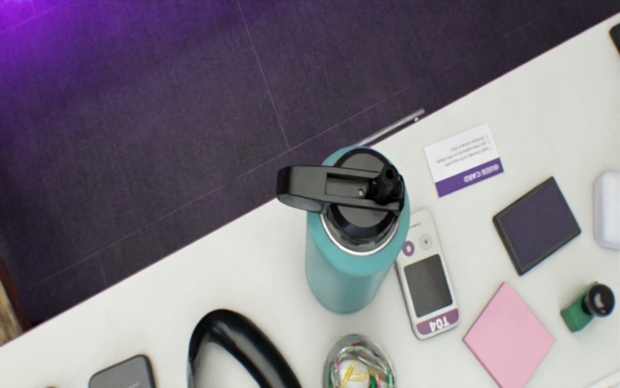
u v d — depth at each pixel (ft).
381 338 2.337
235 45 5.932
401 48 5.964
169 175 5.615
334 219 1.591
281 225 2.431
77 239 5.459
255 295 2.364
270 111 5.782
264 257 2.399
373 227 1.570
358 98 5.833
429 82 5.887
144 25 5.960
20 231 5.464
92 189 5.568
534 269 2.412
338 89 5.849
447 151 2.512
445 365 2.319
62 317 2.329
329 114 5.788
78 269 5.397
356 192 1.609
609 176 2.400
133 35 5.933
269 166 5.656
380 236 1.611
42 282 5.364
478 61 5.950
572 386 2.312
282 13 6.023
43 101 5.755
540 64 2.618
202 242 2.408
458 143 2.522
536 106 2.573
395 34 5.998
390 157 2.507
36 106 5.742
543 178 2.500
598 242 2.420
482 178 2.489
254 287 2.371
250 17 6.006
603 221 2.371
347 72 5.892
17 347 2.300
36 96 5.765
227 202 5.568
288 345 2.324
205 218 5.529
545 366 2.327
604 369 2.329
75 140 5.673
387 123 5.780
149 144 5.680
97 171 5.609
